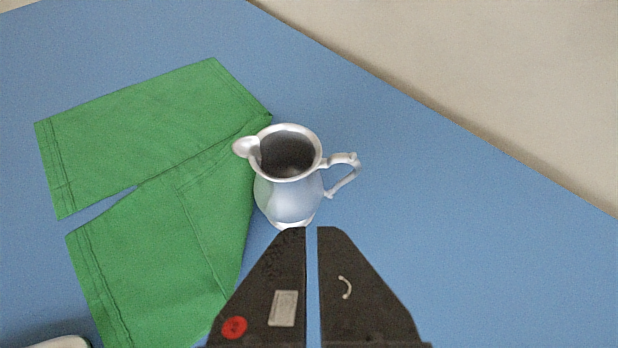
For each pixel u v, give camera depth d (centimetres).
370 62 45.6
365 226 28.5
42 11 49.6
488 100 35.8
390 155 33.6
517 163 33.4
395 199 30.3
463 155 33.8
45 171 30.9
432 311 24.3
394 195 30.6
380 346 8.3
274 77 40.9
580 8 24.8
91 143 33.2
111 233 27.2
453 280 25.8
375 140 34.8
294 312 10.1
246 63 42.6
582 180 33.7
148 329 22.8
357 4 40.7
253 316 10.1
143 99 37.5
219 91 38.7
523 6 27.6
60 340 21.0
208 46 44.8
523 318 24.1
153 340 22.4
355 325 9.6
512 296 25.1
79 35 45.7
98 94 38.2
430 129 36.0
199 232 27.0
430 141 34.9
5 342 22.3
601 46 25.4
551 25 27.0
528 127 34.4
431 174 32.2
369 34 42.4
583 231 28.7
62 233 27.3
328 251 13.2
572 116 30.4
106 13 49.6
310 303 24.4
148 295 24.2
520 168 33.0
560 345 23.1
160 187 29.9
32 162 31.8
